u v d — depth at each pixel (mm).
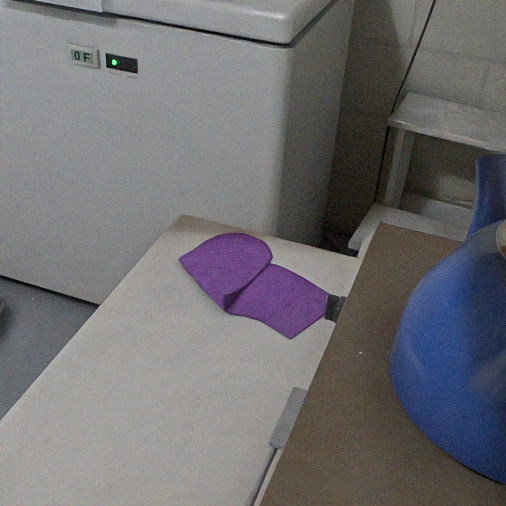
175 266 818
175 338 721
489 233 500
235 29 1286
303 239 1833
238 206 1499
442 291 494
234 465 599
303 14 1300
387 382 544
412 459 487
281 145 1402
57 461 593
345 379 545
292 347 719
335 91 1748
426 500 461
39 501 562
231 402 656
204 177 1490
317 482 468
